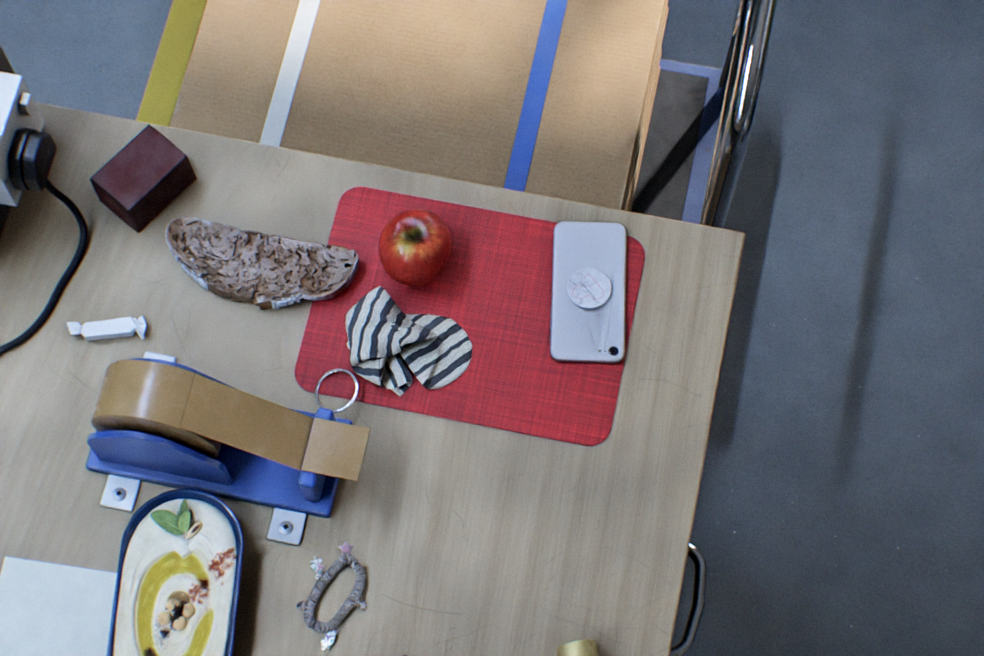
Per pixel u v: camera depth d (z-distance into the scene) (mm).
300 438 1628
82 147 1803
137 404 1575
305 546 1663
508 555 1659
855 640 2496
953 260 2687
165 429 1587
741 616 2509
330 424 1634
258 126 2315
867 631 2500
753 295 2671
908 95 2780
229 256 1747
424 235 1702
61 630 1639
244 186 1787
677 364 1720
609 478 1683
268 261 1744
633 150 2300
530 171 2290
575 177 2287
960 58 2801
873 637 2498
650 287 1747
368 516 1672
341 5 2374
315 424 1634
